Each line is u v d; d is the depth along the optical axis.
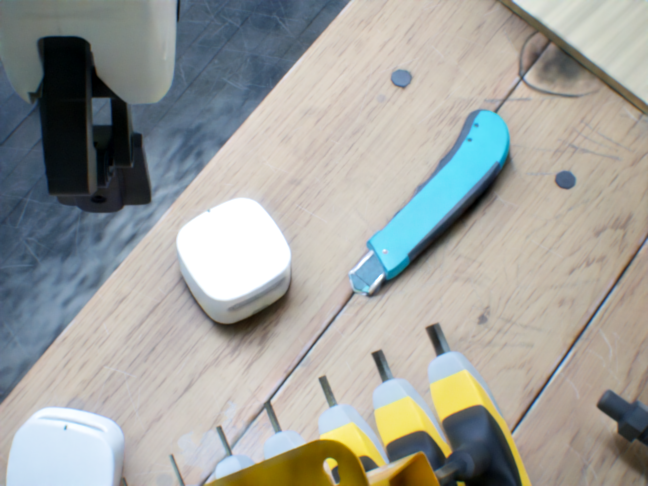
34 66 0.424
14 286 1.984
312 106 1.071
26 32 0.410
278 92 1.076
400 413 0.901
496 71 1.087
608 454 0.957
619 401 0.926
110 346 0.986
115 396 0.970
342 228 1.028
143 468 0.949
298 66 1.086
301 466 0.687
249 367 0.981
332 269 1.014
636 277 1.014
